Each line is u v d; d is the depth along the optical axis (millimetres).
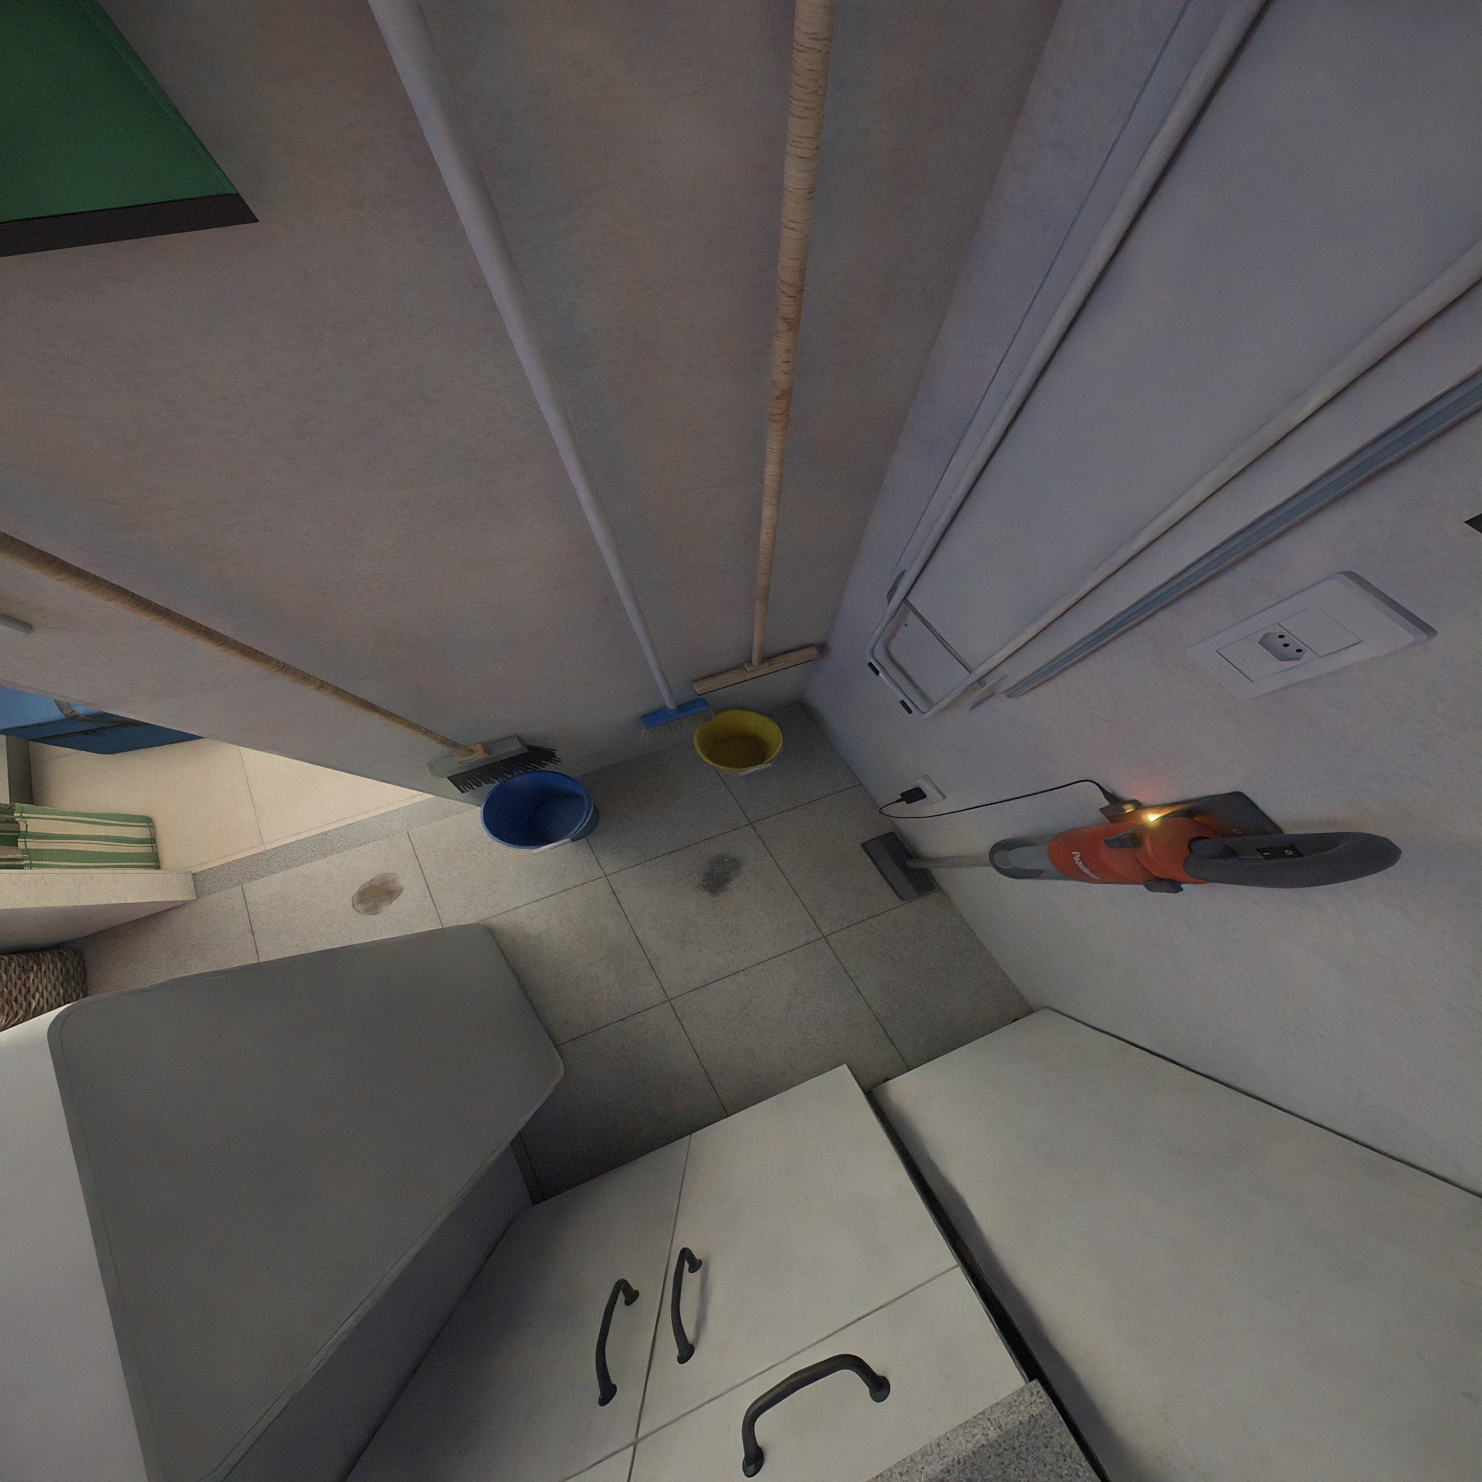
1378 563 319
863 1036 1220
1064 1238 587
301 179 270
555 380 382
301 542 469
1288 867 337
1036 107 345
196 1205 472
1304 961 517
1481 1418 348
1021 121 356
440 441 427
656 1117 1146
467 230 290
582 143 294
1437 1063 454
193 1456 378
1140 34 289
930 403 552
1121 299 332
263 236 284
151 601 444
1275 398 295
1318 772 412
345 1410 595
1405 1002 450
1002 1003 1255
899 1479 367
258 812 1411
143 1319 401
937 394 538
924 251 420
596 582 674
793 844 1405
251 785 1442
